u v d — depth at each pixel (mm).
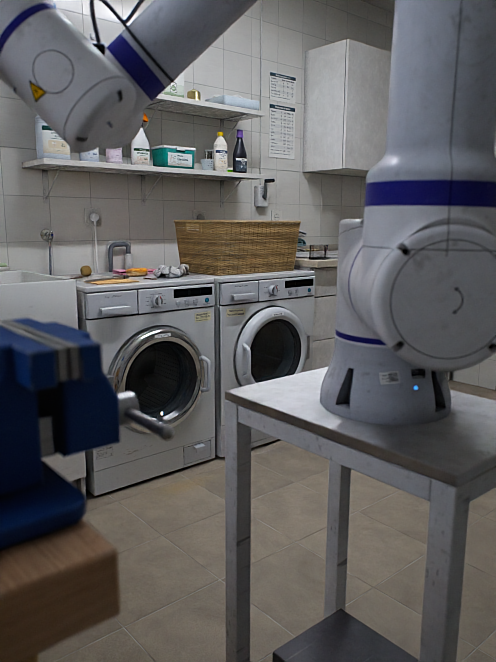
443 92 589
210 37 750
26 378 389
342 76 3280
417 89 602
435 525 682
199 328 2511
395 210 614
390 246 619
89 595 369
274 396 941
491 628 1581
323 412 863
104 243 2809
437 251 592
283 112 3426
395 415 808
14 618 338
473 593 1730
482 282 597
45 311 2066
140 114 817
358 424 812
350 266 777
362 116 3384
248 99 2957
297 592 1730
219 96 2886
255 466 2622
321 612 1642
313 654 1044
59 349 393
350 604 1677
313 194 3694
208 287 2504
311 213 3707
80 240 2728
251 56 3220
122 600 1690
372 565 1869
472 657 1475
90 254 2770
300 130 3540
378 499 2315
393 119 634
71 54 608
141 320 2316
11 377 406
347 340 849
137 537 2028
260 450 2806
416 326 607
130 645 1511
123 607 1660
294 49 3415
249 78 3232
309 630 1105
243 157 3061
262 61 3274
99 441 461
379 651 1052
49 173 2588
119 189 2819
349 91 3282
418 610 1653
